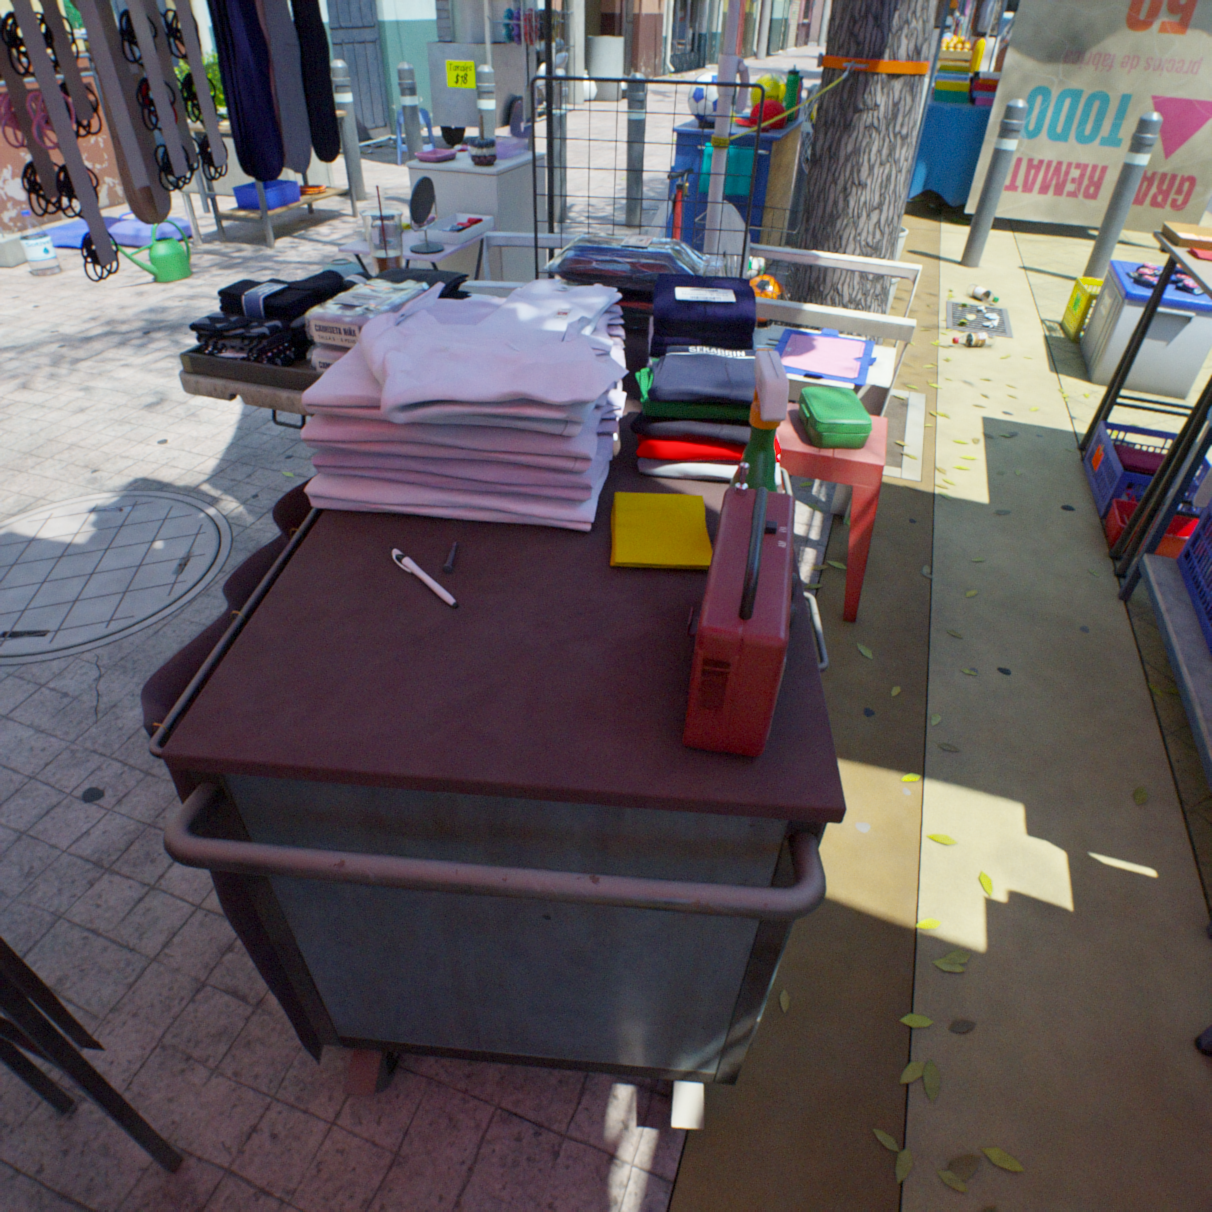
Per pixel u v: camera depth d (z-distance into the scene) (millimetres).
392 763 657
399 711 705
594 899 603
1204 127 4946
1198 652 1720
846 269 2485
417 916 812
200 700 709
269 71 1445
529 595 844
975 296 4309
